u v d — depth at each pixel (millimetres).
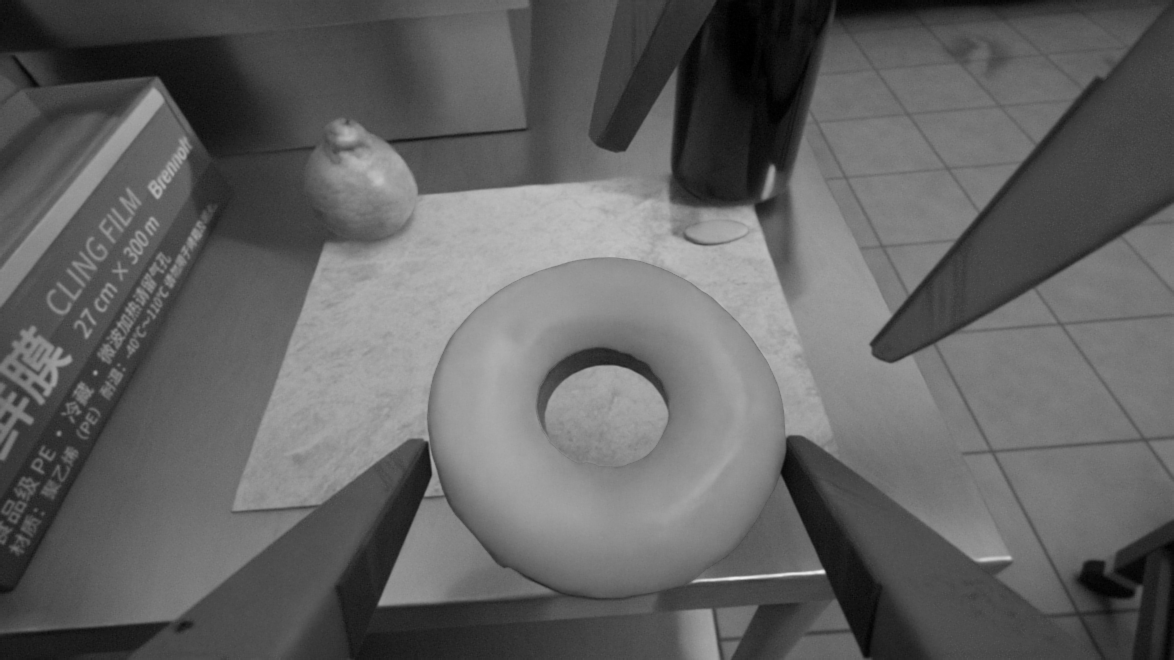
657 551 137
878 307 350
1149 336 1334
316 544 118
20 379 287
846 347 334
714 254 385
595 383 326
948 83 2055
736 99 348
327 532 121
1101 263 1482
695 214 411
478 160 474
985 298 106
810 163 443
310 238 426
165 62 440
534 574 141
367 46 439
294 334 364
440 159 479
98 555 285
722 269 375
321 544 118
